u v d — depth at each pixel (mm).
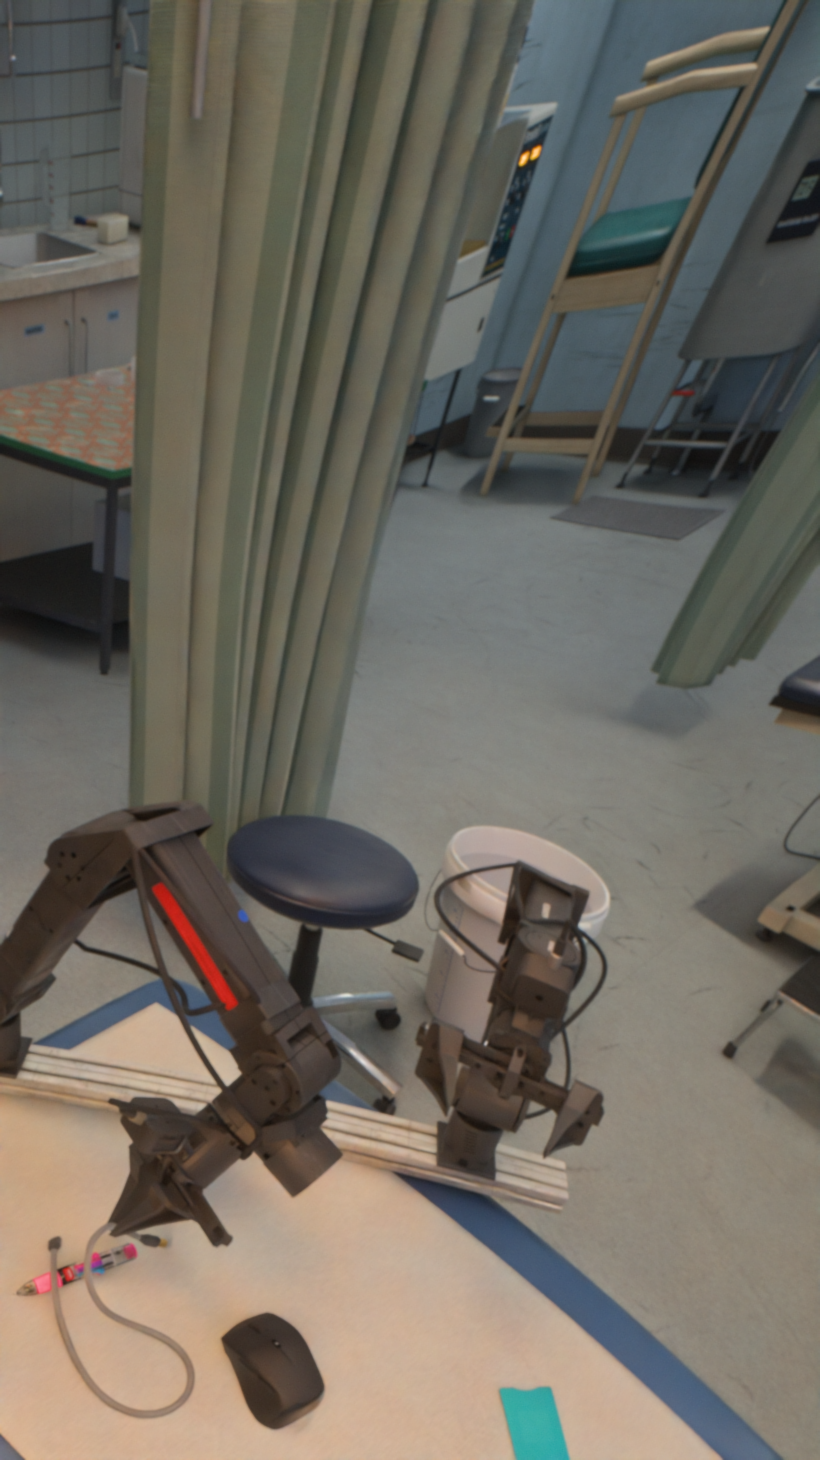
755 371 5135
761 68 4443
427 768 3012
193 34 1161
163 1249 1050
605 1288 1818
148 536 1463
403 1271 1043
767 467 2832
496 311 5572
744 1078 2200
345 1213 1082
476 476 5518
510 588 4372
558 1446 935
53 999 2192
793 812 3070
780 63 4932
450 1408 960
